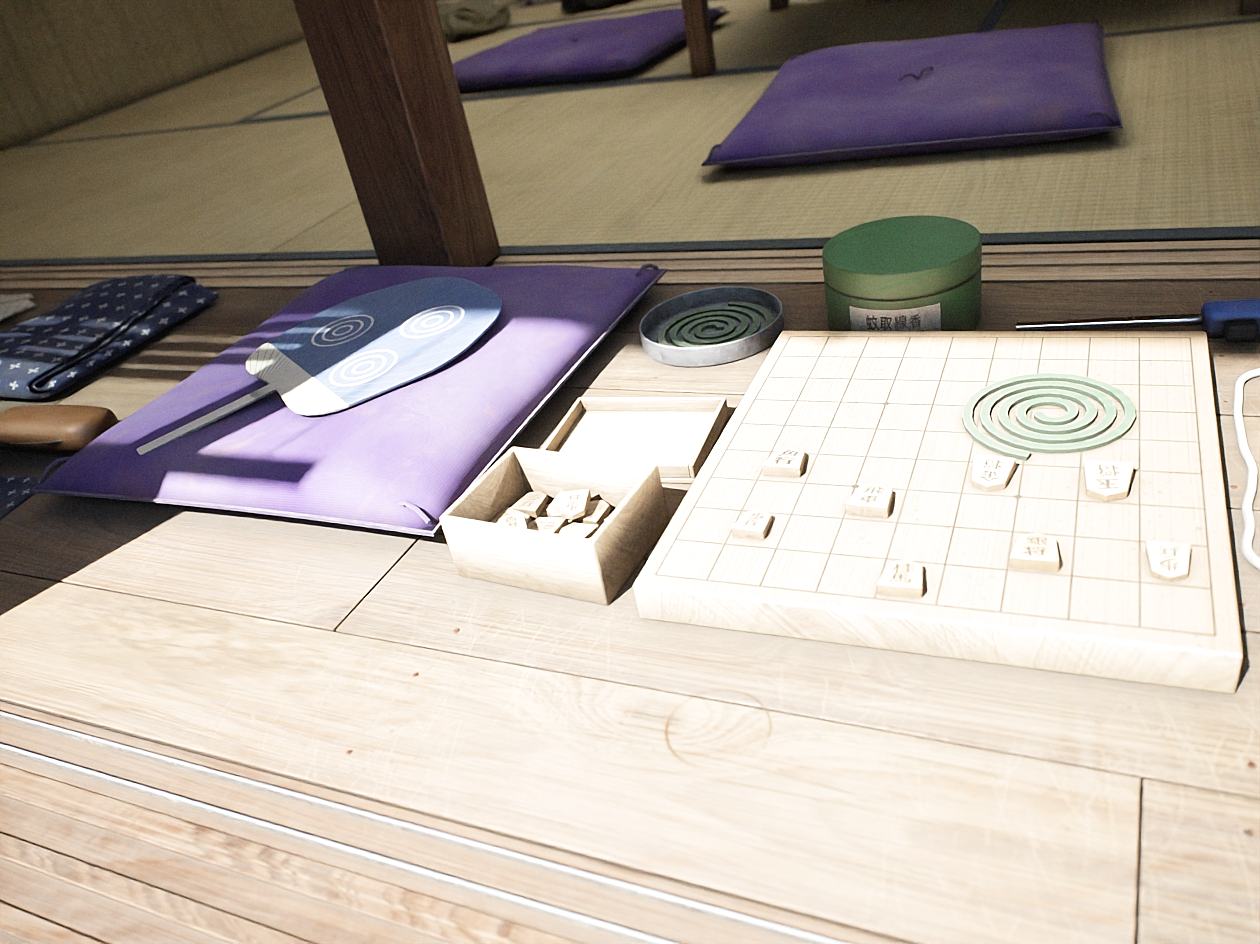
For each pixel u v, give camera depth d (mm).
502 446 825
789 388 809
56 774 630
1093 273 944
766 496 688
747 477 712
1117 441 667
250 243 1567
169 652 712
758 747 543
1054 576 570
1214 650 505
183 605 759
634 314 1062
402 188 1178
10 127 2871
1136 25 1691
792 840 490
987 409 722
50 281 1607
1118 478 622
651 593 631
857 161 1355
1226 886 432
